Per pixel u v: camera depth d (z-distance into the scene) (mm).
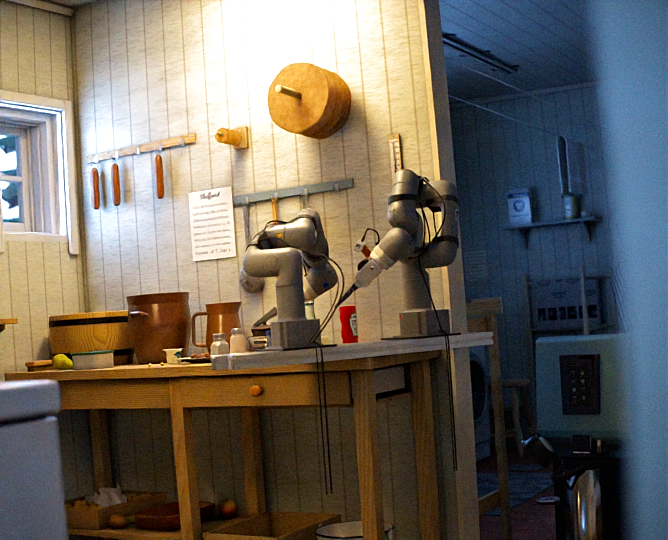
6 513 1676
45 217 4304
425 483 3458
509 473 5672
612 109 498
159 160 4076
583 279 6006
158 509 3862
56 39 4297
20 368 4019
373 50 3615
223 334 3449
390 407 3613
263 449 3894
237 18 3914
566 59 5955
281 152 3823
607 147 520
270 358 2931
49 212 4291
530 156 6832
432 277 3520
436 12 3576
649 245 490
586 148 6626
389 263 3159
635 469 496
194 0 4020
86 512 3766
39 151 4310
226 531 3580
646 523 493
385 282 3614
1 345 3945
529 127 6829
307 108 3507
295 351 2965
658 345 489
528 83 6593
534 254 6836
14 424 1718
